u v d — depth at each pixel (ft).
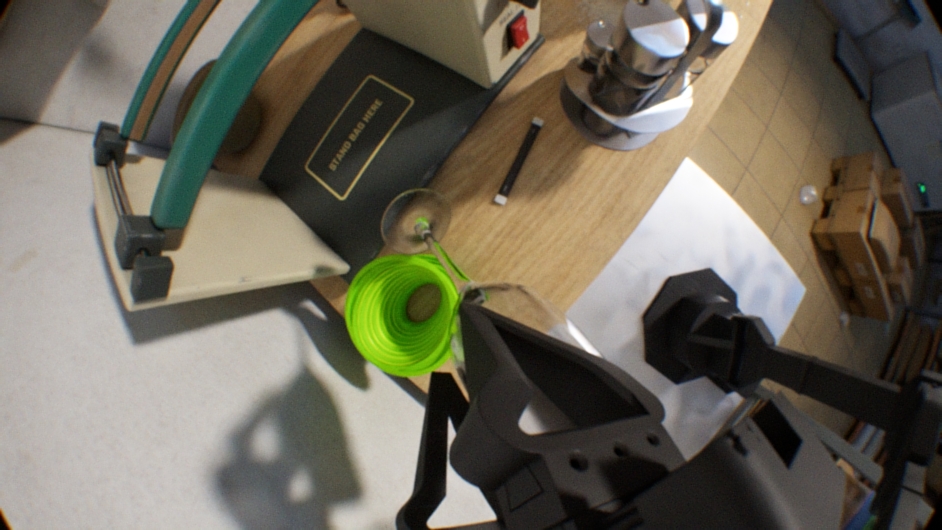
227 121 0.389
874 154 1.640
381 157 1.078
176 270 0.446
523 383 0.196
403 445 0.977
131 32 0.522
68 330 0.291
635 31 0.456
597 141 1.019
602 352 1.543
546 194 1.070
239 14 0.990
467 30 0.656
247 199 0.928
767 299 1.328
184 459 0.396
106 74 0.534
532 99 1.052
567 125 1.038
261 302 1.046
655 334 1.457
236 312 0.898
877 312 1.994
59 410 0.172
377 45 1.054
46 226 0.303
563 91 1.025
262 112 1.270
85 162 0.551
